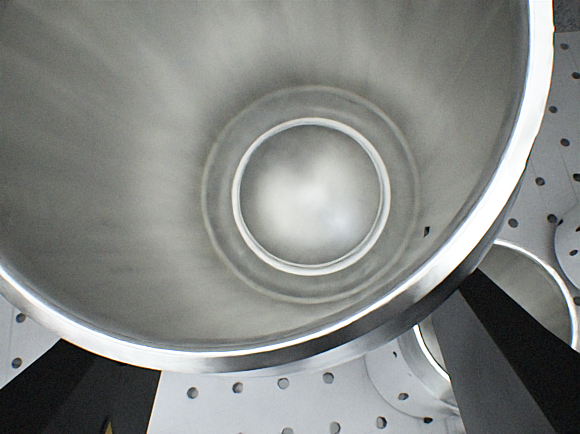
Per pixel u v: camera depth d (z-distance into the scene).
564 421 0.067
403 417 0.267
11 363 0.282
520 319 0.086
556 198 0.313
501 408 0.083
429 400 0.186
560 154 0.325
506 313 0.087
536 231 0.305
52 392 0.079
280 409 0.270
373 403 0.270
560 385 0.073
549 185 0.317
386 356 0.207
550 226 0.306
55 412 0.075
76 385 0.080
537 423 0.071
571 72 0.349
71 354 0.086
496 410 0.085
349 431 0.265
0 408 0.077
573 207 0.287
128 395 0.097
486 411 0.089
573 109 0.338
